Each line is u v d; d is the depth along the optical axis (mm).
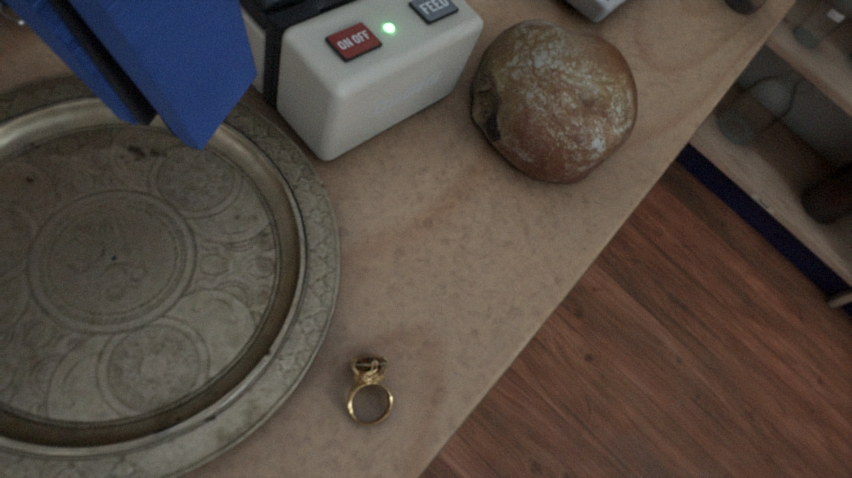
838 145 1684
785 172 1645
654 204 1602
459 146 335
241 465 228
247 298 259
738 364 1429
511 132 316
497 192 327
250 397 232
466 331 283
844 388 1490
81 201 258
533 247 316
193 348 243
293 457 235
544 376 1270
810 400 1440
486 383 273
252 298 260
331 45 257
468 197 320
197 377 238
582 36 324
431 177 319
